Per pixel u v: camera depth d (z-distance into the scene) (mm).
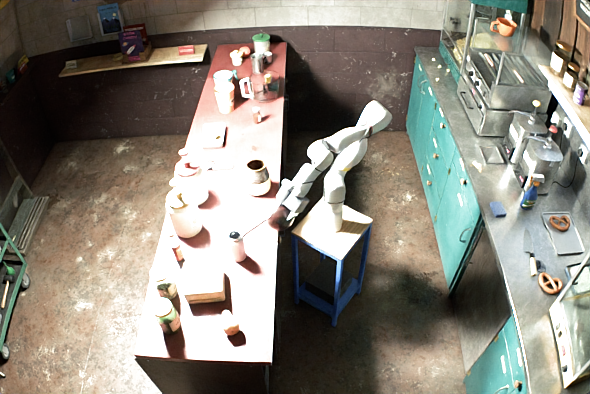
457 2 3038
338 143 1716
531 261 1846
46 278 2961
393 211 3325
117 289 2903
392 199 3412
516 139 2224
